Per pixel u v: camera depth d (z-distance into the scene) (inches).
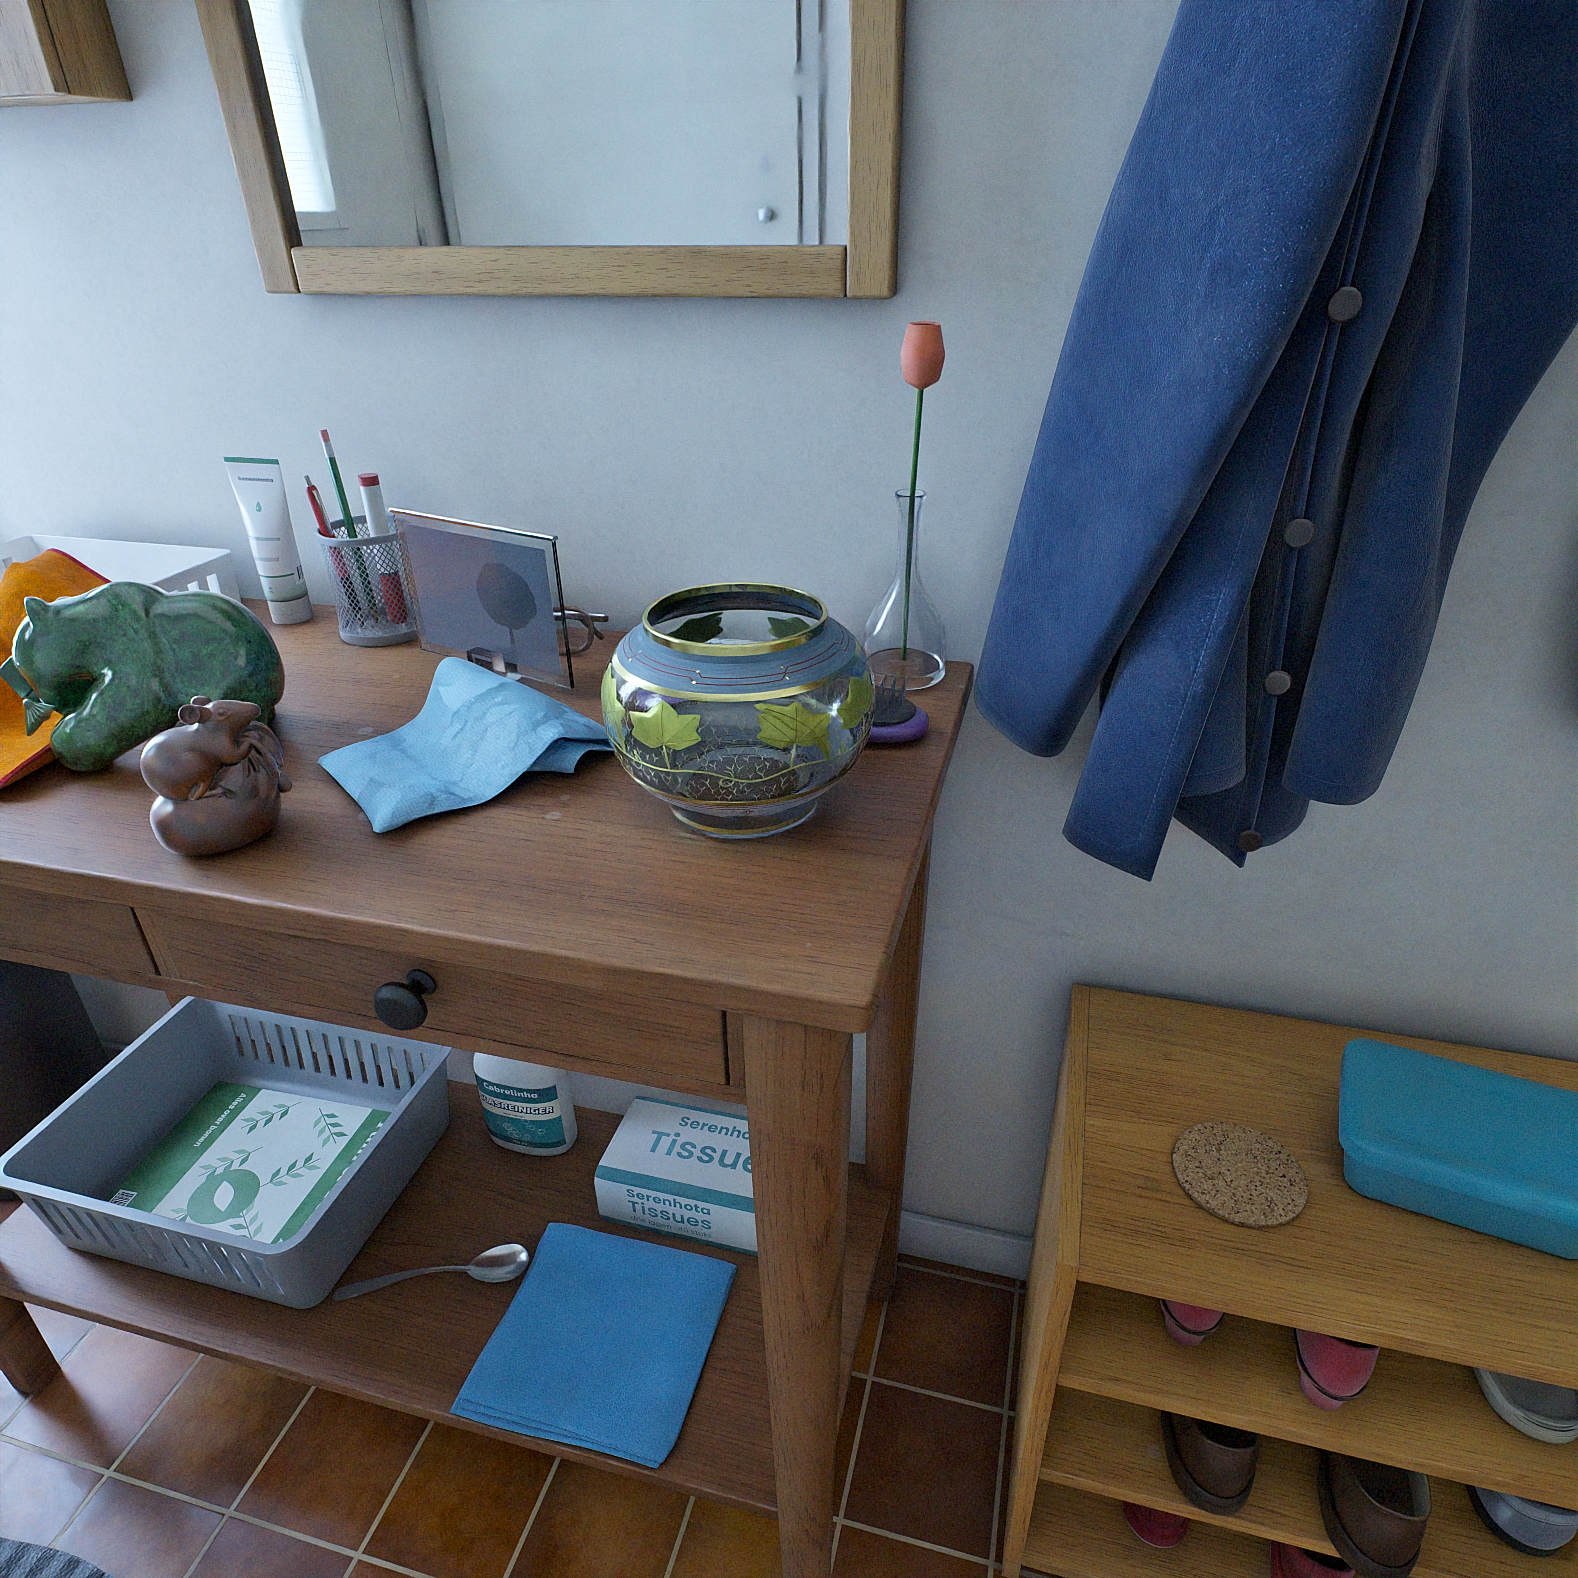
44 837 26.08
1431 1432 31.13
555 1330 39.41
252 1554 40.25
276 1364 38.66
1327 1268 29.70
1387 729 27.03
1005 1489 41.92
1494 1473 30.12
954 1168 47.96
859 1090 47.09
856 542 34.64
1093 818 29.94
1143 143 24.06
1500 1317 28.35
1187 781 28.20
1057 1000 41.70
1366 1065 33.02
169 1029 48.12
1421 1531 31.47
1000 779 37.53
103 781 28.56
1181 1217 31.23
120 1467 43.08
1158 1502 34.83
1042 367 30.59
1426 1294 28.96
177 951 27.67
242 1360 39.09
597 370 34.07
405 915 23.04
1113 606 27.24
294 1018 48.76
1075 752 36.28
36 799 27.75
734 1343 39.13
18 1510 41.71
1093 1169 32.80
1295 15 20.15
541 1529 40.88
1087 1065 36.70
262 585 38.45
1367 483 24.95
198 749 24.20
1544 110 22.89
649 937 22.25
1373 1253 30.09
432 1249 42.80
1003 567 31.23
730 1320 39.93
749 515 35.15
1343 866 35.77
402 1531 40.88
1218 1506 33.85
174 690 28.69
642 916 22.90
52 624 27.48
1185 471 24.43
